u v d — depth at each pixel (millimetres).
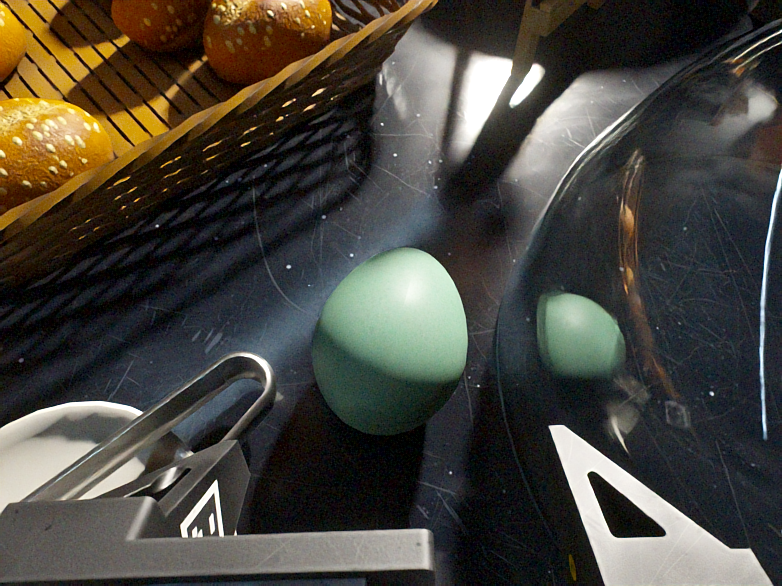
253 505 192
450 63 313
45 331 217
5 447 185
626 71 322
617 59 326
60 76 277
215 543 91
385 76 304
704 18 353
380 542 88
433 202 263
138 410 193
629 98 310
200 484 121
